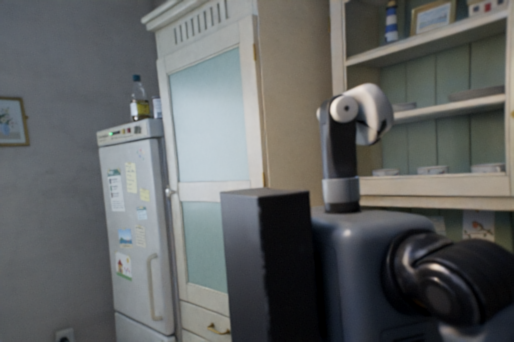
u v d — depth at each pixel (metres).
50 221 2.404
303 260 0.637
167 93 1.733
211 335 1.679
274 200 0.616
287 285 0.629
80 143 2.502
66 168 2.454
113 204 2.144
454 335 0.563
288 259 0.628
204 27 1.533
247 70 1.351
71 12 2.484
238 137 1.434
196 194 1.656
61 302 2.449
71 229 2.474
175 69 1.670
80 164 2.502
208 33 1.518
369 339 0.623
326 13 1.531
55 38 2.428
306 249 0.639
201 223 1.665
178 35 1.663
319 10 1.507
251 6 1.340
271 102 1.365
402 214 0.686
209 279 1.664
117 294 2.223
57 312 2.438
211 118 1.538
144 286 1.977
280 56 1.388
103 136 2.142
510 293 0.529
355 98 0.739
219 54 1.459
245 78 1.363
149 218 1.871
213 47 1.471
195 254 1.723
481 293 0.514
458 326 0.549
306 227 0.637
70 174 2.468
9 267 2.288
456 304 0.531
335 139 0.734
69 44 2.473
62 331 2.426
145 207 1.886
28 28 2.348
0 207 2.259
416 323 0.648
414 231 0.638
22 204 2.319
